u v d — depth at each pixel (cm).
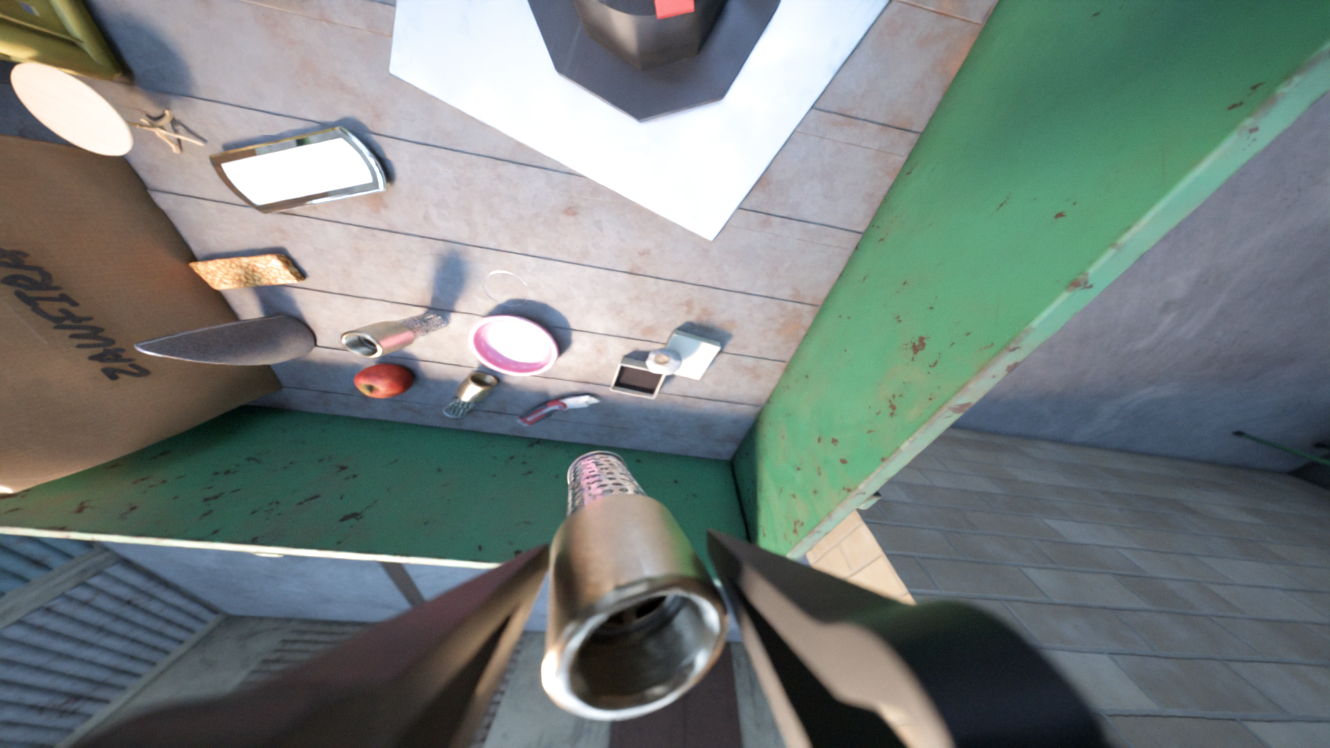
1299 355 111.0
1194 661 56.8
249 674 251.8
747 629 7.4
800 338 47.8
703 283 42.6
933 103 31.3
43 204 30.2
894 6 27.4
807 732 5.4
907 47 29.0
